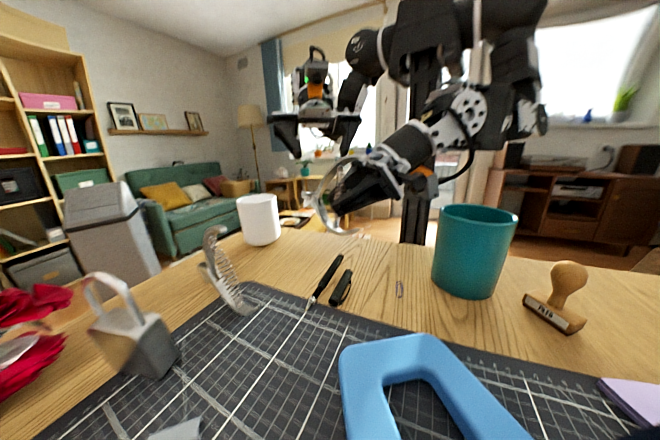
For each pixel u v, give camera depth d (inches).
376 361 5.47
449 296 8.82
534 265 10.36
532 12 9.76
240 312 8.04
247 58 104.79
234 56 108.14
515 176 72.19
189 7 65.96
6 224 45.57
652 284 7.71
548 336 6.23
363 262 12.18
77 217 39.21
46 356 5.12
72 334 7.25
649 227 46.30
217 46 97.42
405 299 8.90
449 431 4.20
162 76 82.39
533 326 6.73
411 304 8.58
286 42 93.13
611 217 50.25
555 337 6.14
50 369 5.72
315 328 7.60
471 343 6.49
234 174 129.22
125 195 46.55
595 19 51.14
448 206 9.70
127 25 65.92
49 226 53.10
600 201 51.37
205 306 9.11
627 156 50.25
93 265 42.30
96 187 43.62
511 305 7.87
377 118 94.15
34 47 40.34
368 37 16.85
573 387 4.54
